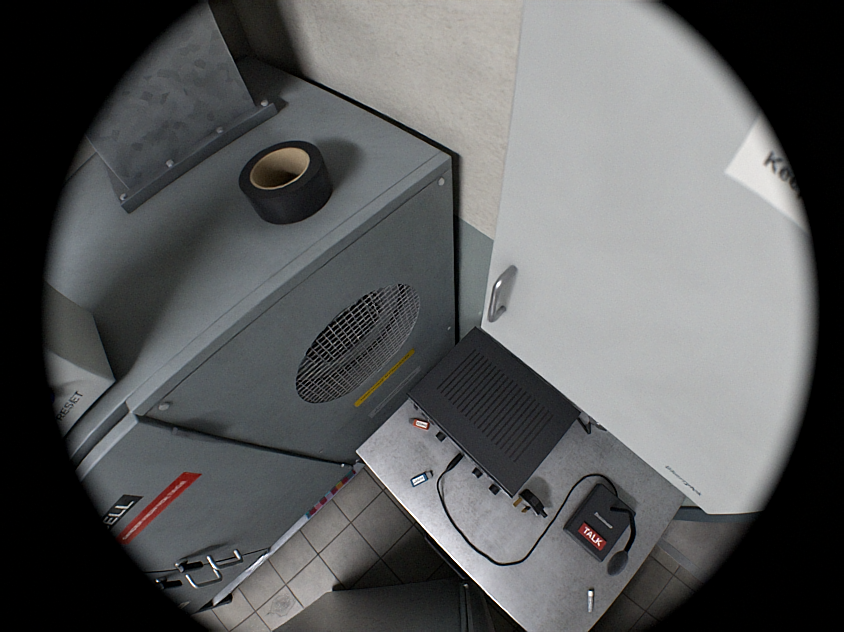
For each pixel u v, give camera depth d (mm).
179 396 379
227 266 417
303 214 436
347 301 518
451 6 336
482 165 491
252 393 485
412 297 727
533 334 472
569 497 702
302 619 942
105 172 565
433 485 737
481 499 716
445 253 658
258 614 1263
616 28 155
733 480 334
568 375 478
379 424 1069
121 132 426
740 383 250
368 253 482
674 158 183
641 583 1220
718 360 255
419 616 896
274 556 1383
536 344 486
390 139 509
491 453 672
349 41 498
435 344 974
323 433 778
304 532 1427
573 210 271
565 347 431
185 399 389
